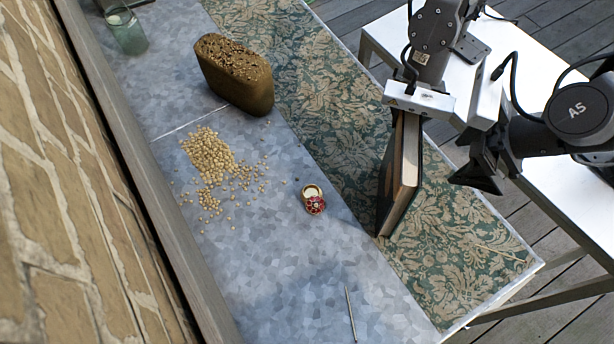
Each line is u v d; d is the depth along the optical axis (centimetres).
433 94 47.4
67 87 57.4
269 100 82.5
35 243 24.2
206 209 75.6
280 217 74.6
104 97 64.2
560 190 71.8
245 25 100.1
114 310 30.7
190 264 52.7
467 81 84.7
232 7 103.5
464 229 72.6
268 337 64.4
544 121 42.0
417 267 69.4
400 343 63.6
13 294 19.5
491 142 45.3
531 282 150.6
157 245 57.7
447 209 74.6
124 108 76.1
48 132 37.9
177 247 51.6
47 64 52.2
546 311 145.4
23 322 19.3
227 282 68.8
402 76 55.6
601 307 145.7
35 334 19.8
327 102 87.6
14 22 46.7
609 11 222.4
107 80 73.7
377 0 230.7
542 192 71.7
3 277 19.4
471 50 87.7
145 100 89.0
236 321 65.7
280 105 87.5
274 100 85.6
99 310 28.5
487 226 72.8
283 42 96.9
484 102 41.5
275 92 89.3
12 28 44.6
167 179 79.0
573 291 78.4
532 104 81.4
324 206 74.6
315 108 86.9
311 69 92.4
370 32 92.5
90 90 73.6
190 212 75.4
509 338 141.2
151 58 95.3
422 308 66.0
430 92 47.5
